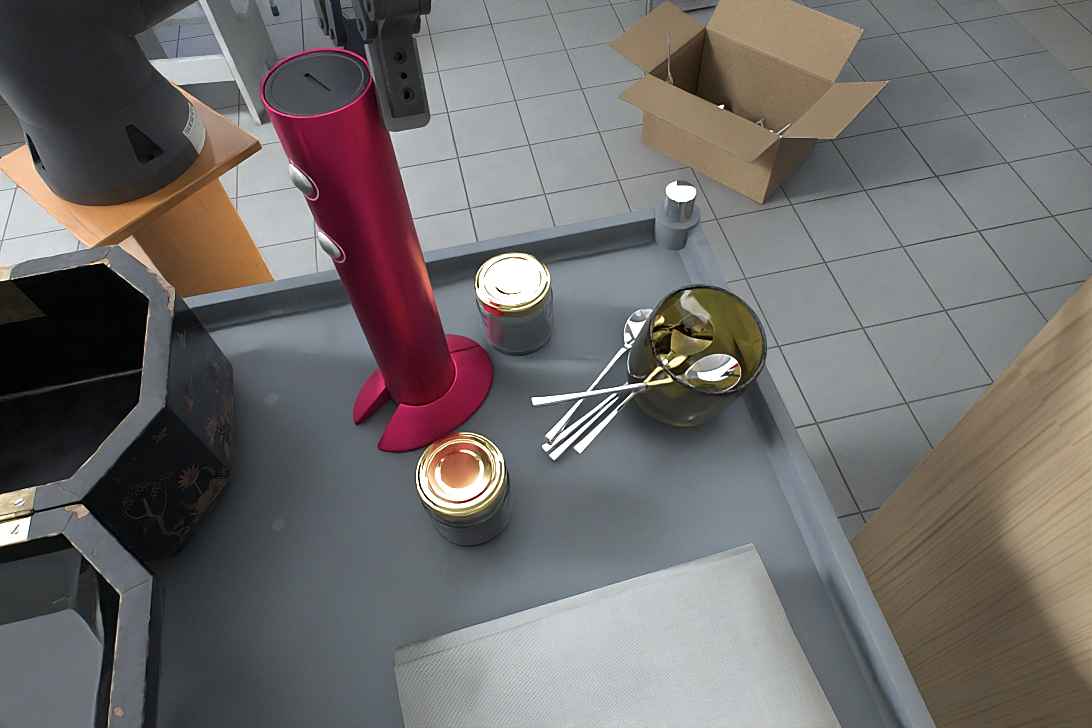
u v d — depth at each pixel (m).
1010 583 0.536
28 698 0.354
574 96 2.114
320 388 0.548
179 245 0.735
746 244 1.775
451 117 2.083
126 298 0.495
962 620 0.606
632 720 0.385
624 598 0.420
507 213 1.863
